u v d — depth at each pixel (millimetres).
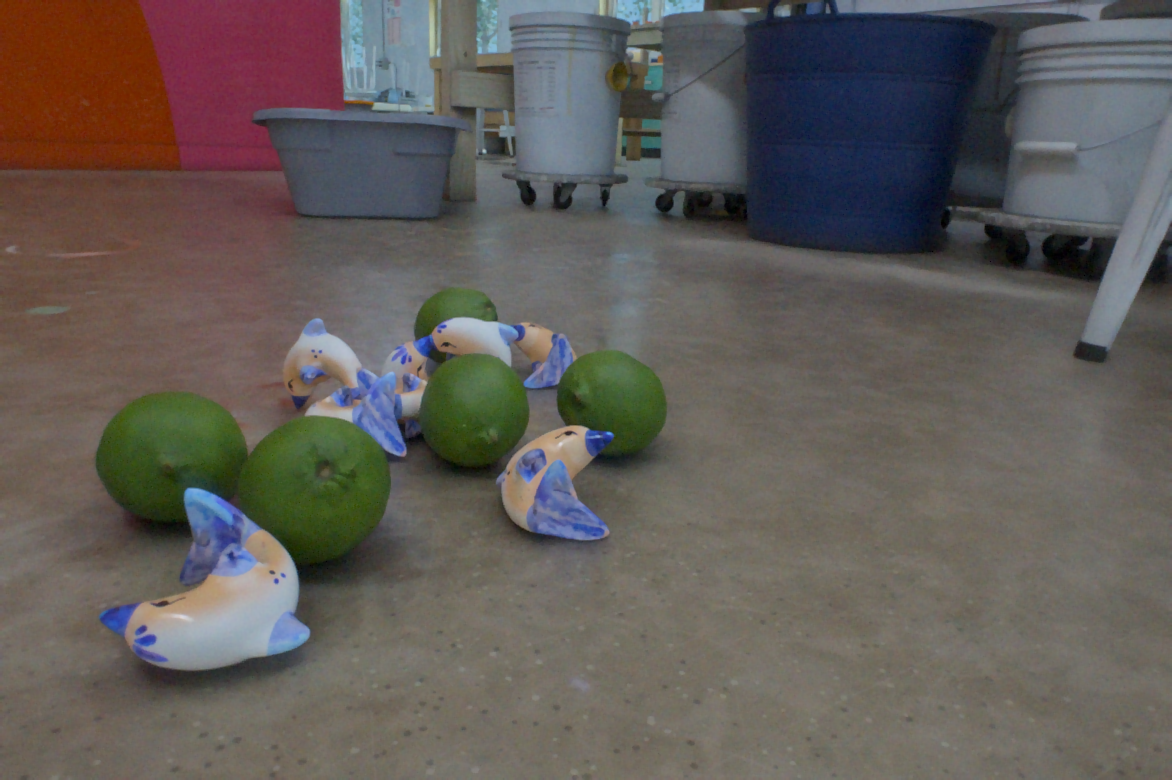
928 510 441
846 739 268
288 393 586
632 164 6092
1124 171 1238
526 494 394
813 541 401
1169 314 1035
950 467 502
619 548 385
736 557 382
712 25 1864
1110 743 271
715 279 1152
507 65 6586
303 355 520
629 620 328
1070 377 719
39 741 252
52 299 850
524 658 302
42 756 246
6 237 1253
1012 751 266
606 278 1122
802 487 463
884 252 1522
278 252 1223
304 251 1244
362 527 341
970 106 1505
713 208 2381
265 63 3171
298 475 322
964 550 398
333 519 328
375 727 264
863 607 345
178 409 372
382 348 717
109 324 758
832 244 1522
